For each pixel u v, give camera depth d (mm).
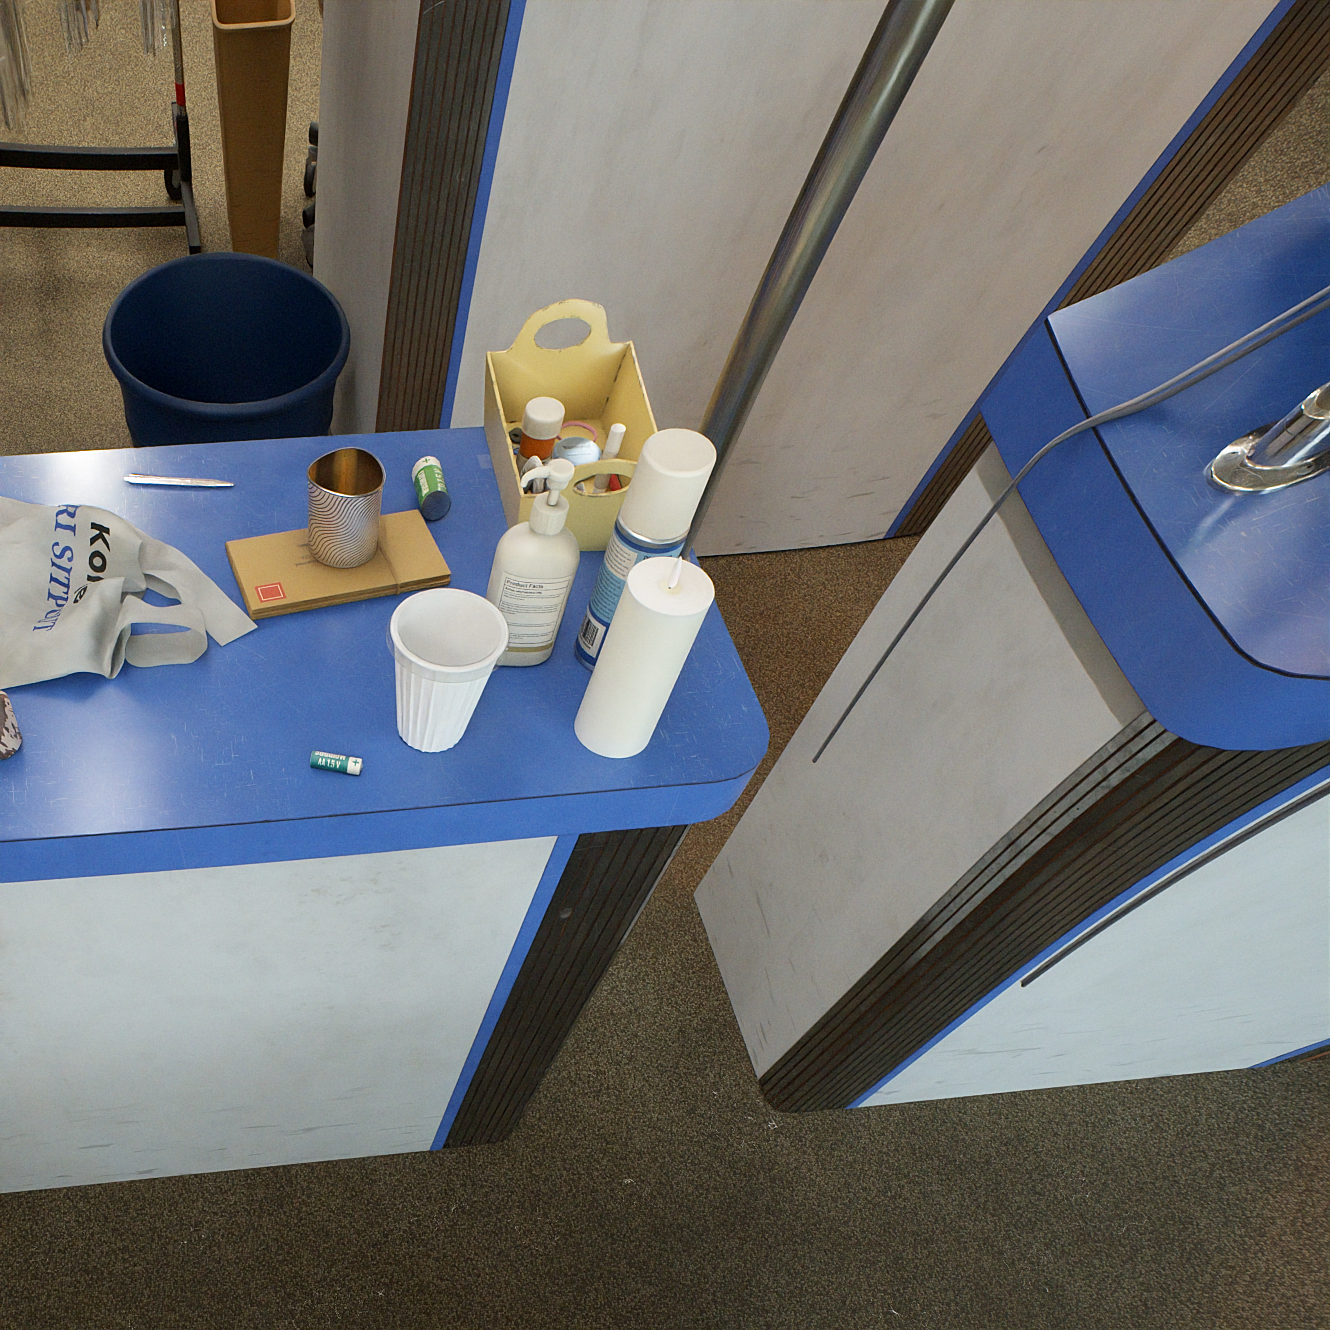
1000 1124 1794
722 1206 1726
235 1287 1660
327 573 1010
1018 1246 1699
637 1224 1712
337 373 2077
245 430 2070
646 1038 1864
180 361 2344
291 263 2925
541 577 883
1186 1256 1694
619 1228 1708
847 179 763
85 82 3192
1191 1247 1701
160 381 2344
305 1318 1639
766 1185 1743
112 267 2907
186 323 2293
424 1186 1738
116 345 2157
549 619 924
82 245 2942
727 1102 1810
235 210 2828
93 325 2802
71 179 3047
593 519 1008
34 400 2665
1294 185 2732
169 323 2275
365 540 990
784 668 2267
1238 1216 1725
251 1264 1677
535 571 878
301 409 2083
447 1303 1651
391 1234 1701
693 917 1979
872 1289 1666
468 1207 1722
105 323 2118
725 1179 1747
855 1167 1758
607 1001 1897
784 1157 1765
